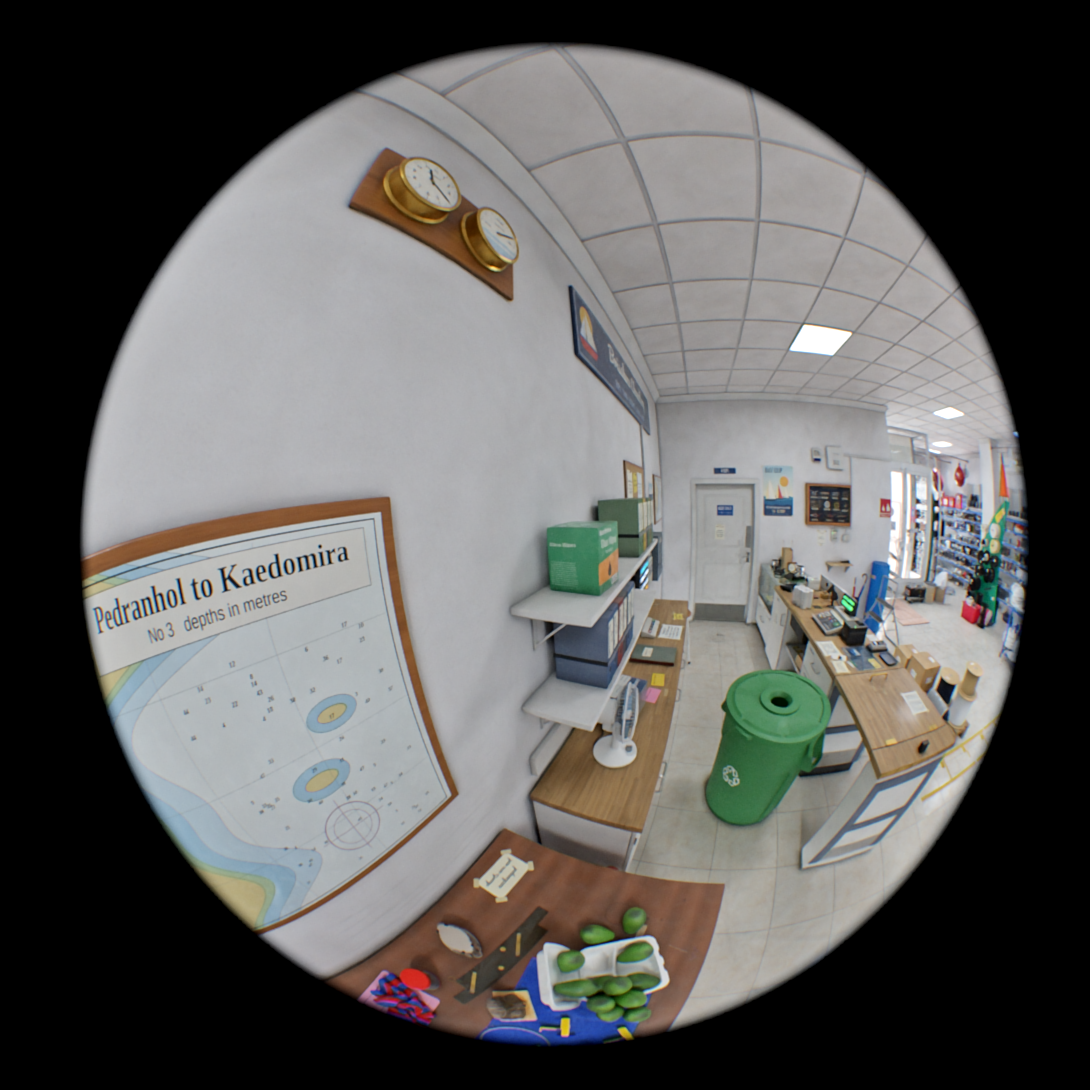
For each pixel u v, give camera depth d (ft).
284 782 0.706
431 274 1.559
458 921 1.120
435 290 1.635
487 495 2.414
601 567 2.893
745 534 12.552
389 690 1.453
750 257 3.058
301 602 1.023
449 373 1.917
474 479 2.261
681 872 2.927
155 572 0.313
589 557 2.869
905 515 9.119
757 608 12.080
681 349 7.859
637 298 5.364
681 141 1.010
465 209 1.572
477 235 1.648
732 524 12.802
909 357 2.763
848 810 1.547
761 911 1.301
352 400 1.268
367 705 1.300
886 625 8.100
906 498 8.917
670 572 14.305
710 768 5.415
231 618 0.678
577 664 3.223
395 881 1.089
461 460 2.118
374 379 1.372
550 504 3.431
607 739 3.785
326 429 1.155
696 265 3.812
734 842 3.175
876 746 1.693
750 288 4.036
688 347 7.618
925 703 1.476
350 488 1.331
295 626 0.982
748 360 7.693
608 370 5.494
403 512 1.673
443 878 1.521
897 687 2.345
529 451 2.987
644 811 2.509
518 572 2.857
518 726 2.840
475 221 1.555
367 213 0.862
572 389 3.977
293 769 0.785
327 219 0.653
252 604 0.786
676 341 7.331
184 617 0.446
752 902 1.611
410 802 1.420
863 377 5.641
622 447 6.630
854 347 4.304
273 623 0.876
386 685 1.438
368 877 0.913
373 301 1.217
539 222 2.864
